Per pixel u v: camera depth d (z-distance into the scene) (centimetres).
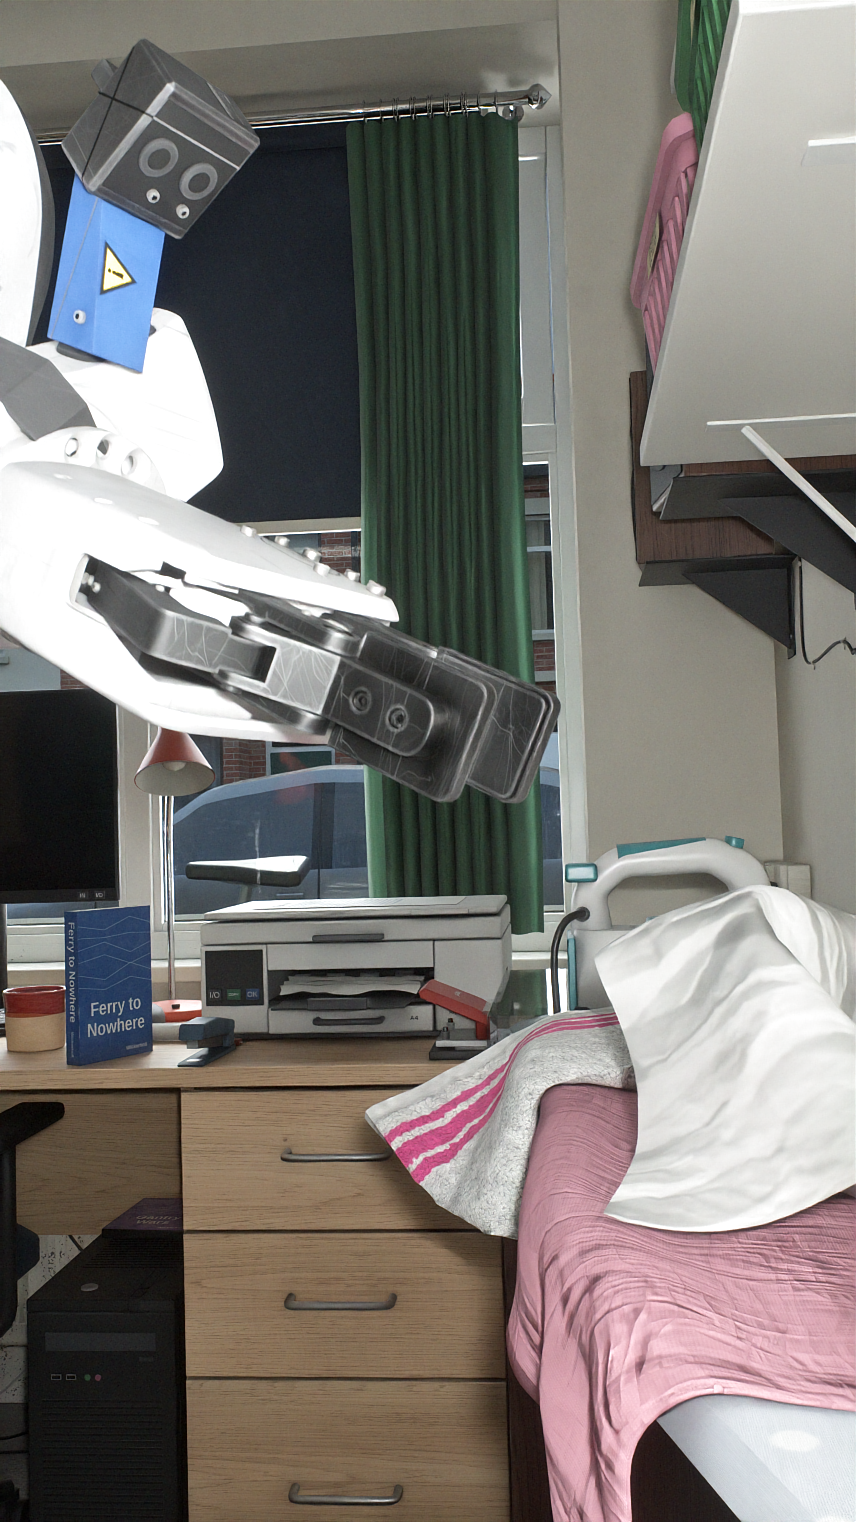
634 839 196.0
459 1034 179.0
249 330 255.9
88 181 41.7
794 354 96.0
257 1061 177.3
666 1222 48.8
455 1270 171.0
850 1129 45.9
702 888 194.7
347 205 255.5
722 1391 36.2
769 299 85.7
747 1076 50.7
